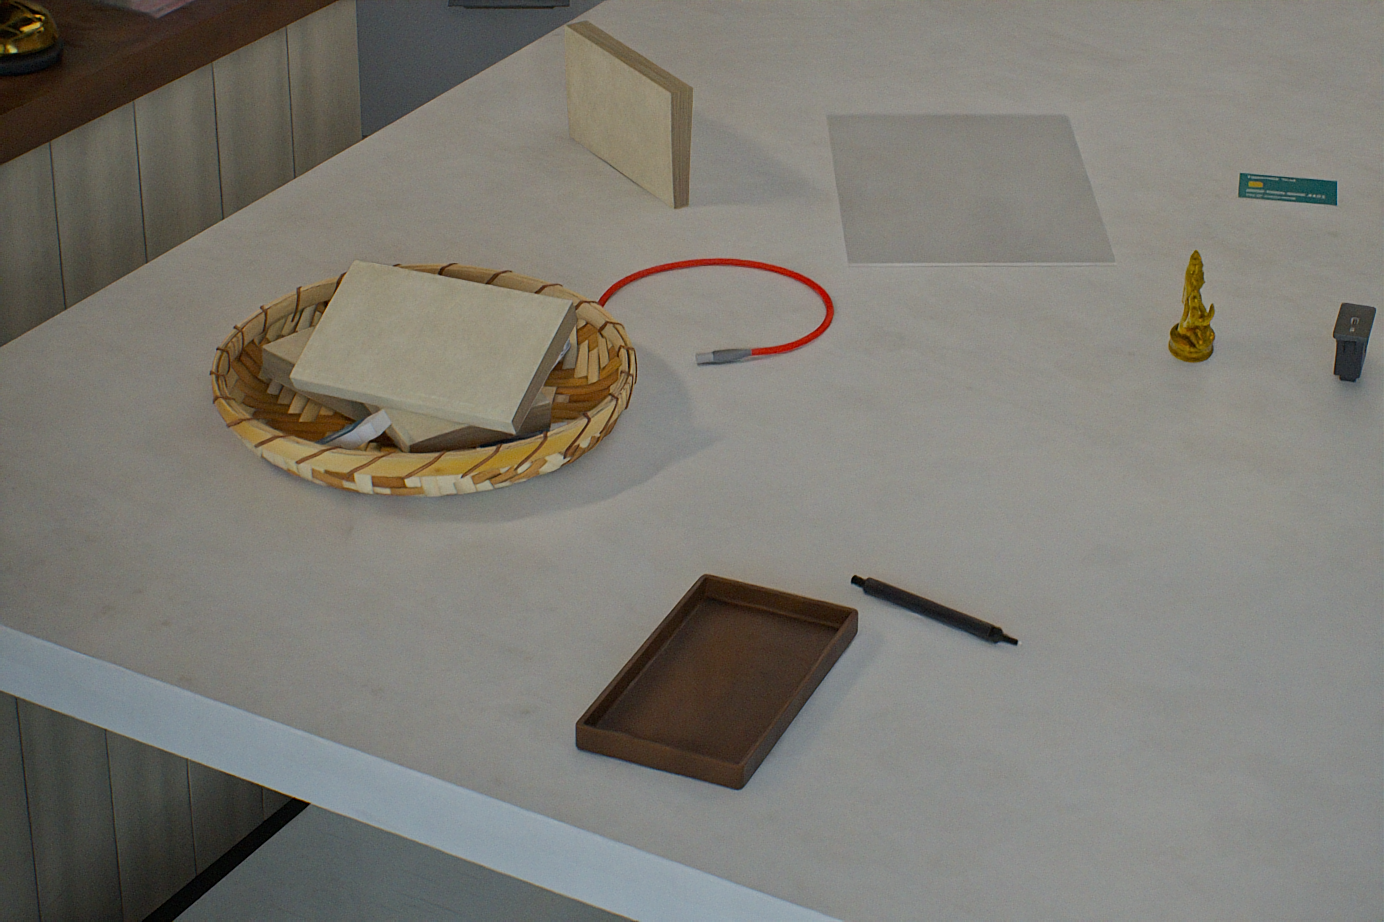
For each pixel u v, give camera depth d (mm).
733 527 2065
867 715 1869
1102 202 2564
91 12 2547
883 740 1846
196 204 2610
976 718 1871
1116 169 2627
